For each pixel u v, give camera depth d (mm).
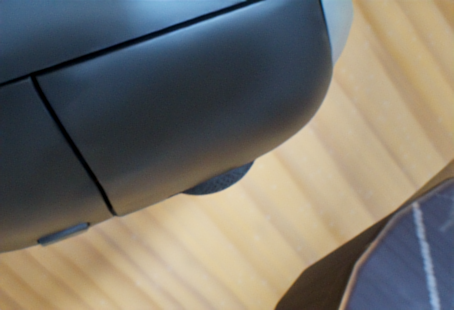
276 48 115
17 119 117
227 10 112
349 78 191
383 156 198
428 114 200
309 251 197
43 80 114
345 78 191
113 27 112
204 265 188
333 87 190
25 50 113
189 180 135
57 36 113
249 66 115
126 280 183
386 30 192
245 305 194
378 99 195
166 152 123
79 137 119
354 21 189
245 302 194
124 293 183
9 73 114
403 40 194
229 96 118
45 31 113
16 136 118
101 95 115
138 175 126
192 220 185
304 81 120
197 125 120
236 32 113
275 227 192
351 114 193
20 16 113
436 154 203
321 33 116
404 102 197
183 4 111
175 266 186
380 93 195
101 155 121
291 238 194
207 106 118
